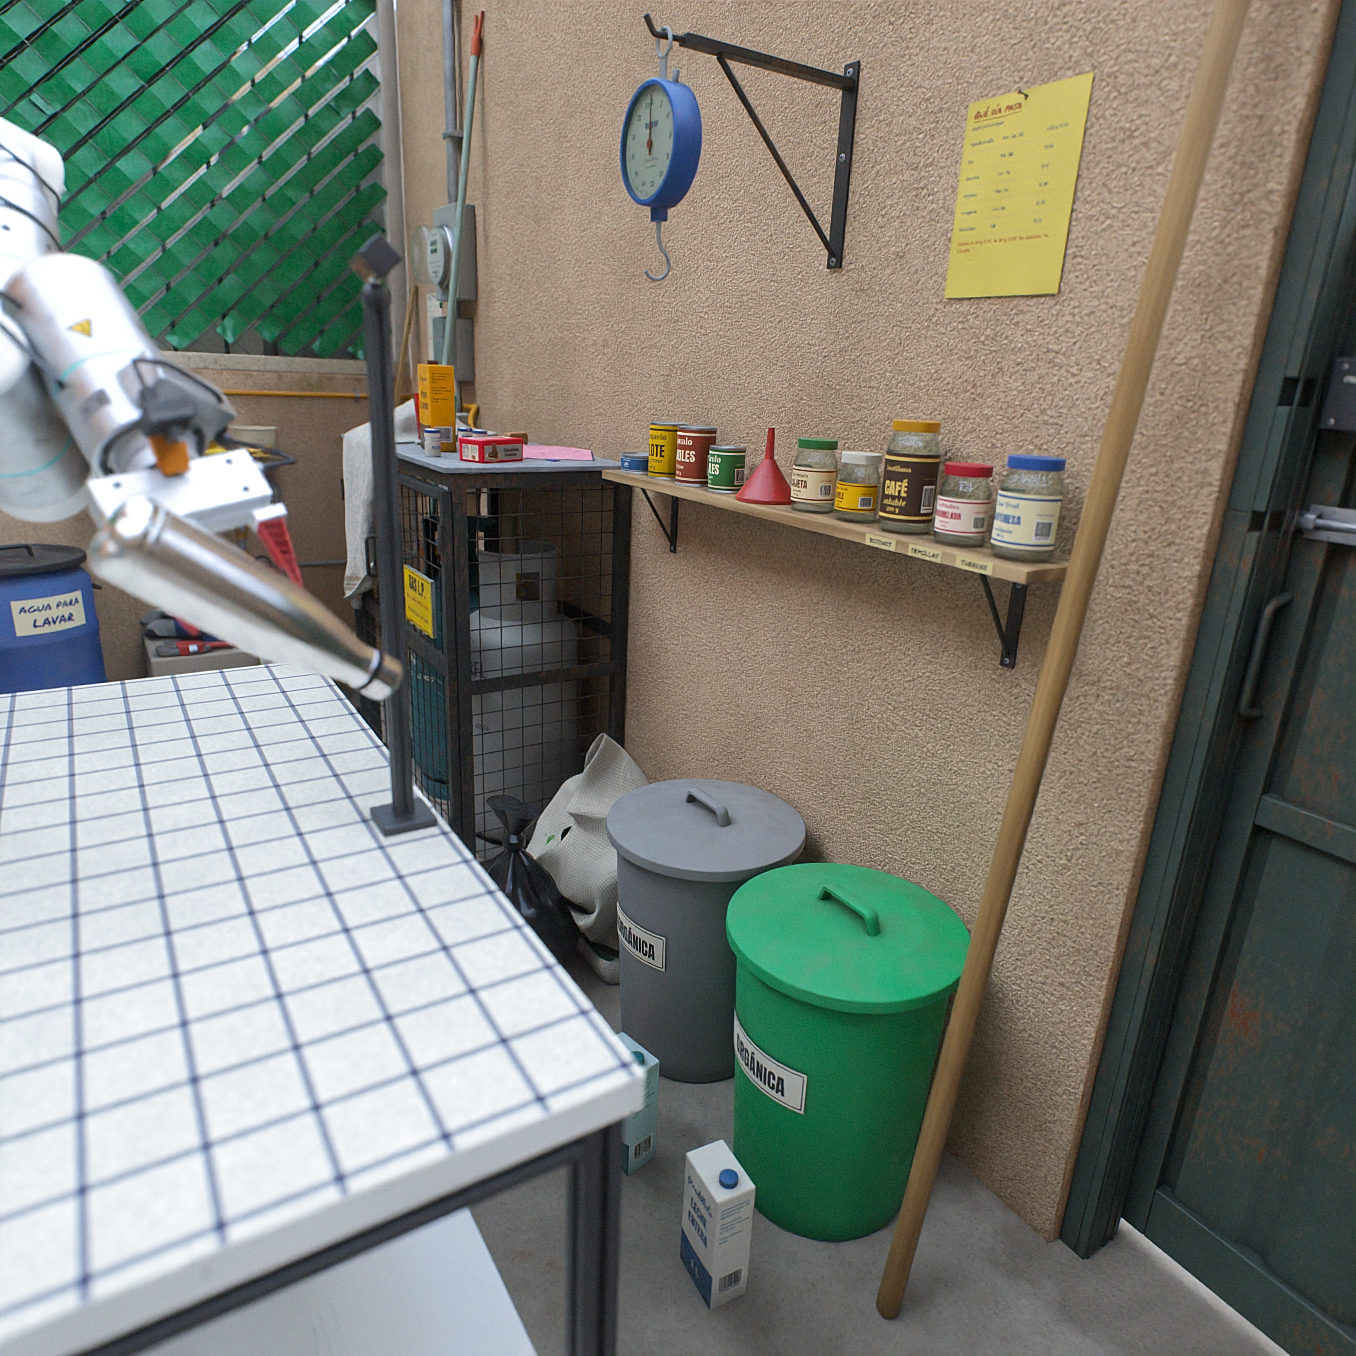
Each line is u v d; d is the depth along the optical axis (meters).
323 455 3.296
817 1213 1.371
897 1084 1.297
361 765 1.187
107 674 3.126
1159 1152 1.349
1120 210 1.102
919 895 1.451
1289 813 1.136
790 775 1.791
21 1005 0.730
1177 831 1.167
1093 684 1.216
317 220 3.099
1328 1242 1.177
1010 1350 1.247
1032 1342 1.259
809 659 1.696
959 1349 1.245
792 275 1.597
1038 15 1.156
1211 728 1.114
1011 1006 1.405
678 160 1.235
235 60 2.857
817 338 1.566
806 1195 1.364
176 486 0.791
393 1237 0.621
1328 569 1.083
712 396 1.840
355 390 3.287
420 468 2.078
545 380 2.458
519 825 1.797
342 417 3.294
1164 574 1.116
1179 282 1.056
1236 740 1.158
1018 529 1.163
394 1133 0.628
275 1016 0.732
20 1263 0.527
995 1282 1.341
